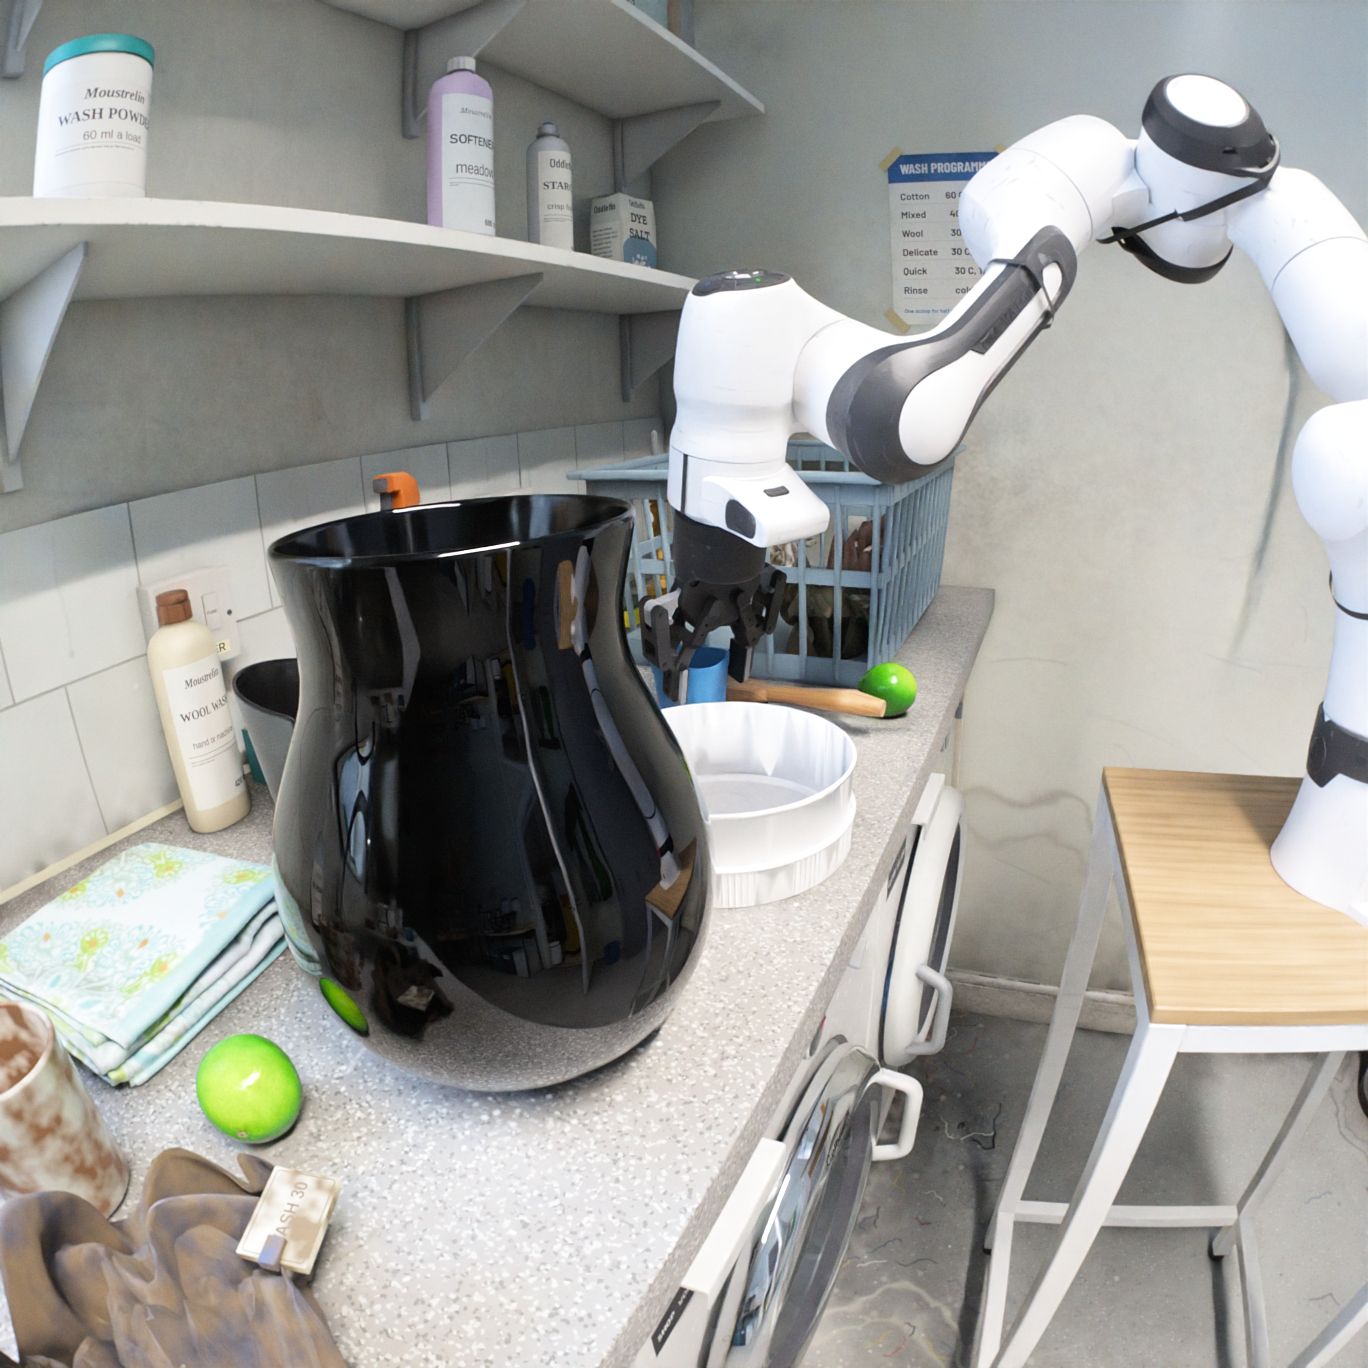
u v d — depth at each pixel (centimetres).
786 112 125.1
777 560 122.5
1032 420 125.6
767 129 127.4
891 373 51.4
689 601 65.6
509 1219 30.4
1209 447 114.5
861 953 68.7
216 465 69.8
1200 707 126.4
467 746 30.0
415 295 88.8
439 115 72.0
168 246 44.4
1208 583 120.5
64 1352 15.6
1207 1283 87.6
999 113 111.4
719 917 53.3
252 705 53.4
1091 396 120.4
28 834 52.7
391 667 29.2
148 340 60.1
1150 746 132.0
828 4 115.2
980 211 57.8
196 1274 20.6
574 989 30.9
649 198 139.0
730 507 58.4
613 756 33.2
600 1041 32.8
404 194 86.1
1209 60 93.4
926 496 106.5
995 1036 153.2
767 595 72.0
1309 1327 72.7
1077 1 98.8
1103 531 125.9
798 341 57.6
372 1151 33.5
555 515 41.8
